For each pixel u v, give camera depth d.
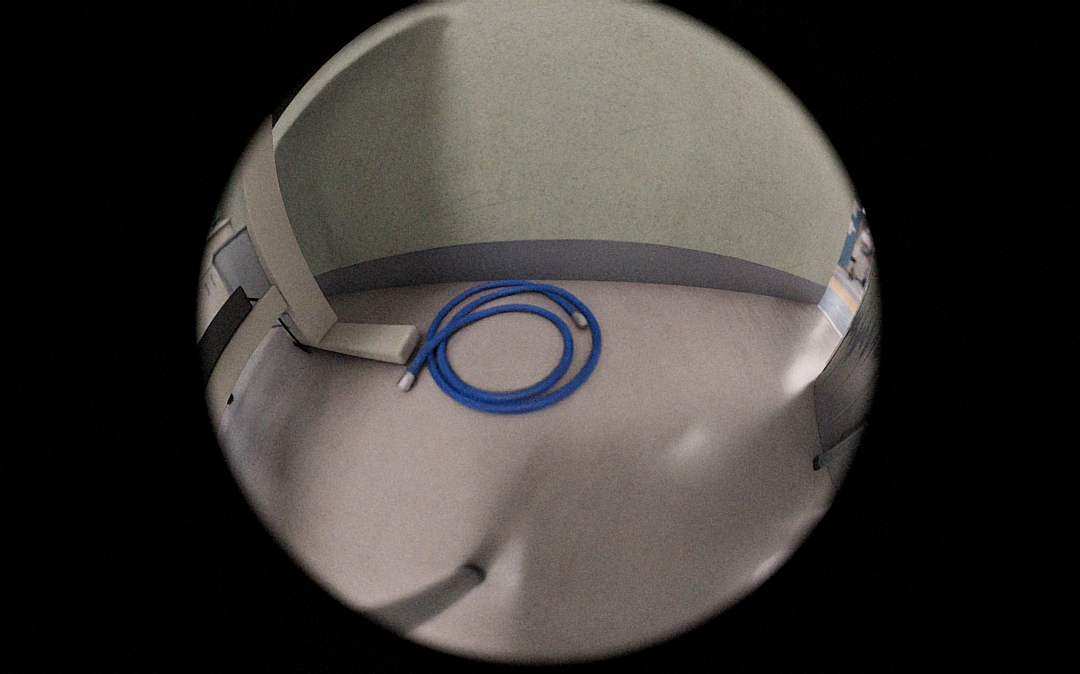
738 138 0.182
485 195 0.364
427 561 0.108
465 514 0.161
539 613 0.068
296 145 0.168
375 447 0.209
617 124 0.245
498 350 0.339
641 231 0.383
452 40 0.113
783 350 0.263
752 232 0.312
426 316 0.418
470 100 0.226
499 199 0.369
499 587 0.095
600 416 0.246
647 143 0.259
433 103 0.220
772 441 0.153
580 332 0.357
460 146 0.292
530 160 0.312
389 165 0.303
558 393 0.261
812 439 0.109
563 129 0.266
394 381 0.296
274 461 0.119
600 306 0.405
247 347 0.118
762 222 0.285
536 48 0.146
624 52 0.130
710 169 0.256
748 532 0.076
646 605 0.055
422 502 0.165
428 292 0.489
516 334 0.363
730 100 0.127
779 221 0.261
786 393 0.196
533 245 0.430
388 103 0.196
